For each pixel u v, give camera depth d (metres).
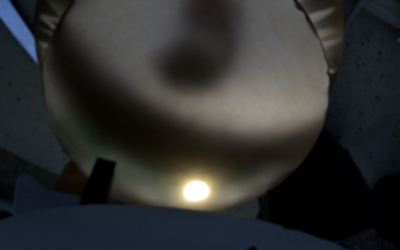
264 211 0.076
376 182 0.475
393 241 0.293
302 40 0.137
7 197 1.252
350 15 0.370
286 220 0.069
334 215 0.296
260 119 0.134
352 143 0.454
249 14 0.129
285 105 0.136
